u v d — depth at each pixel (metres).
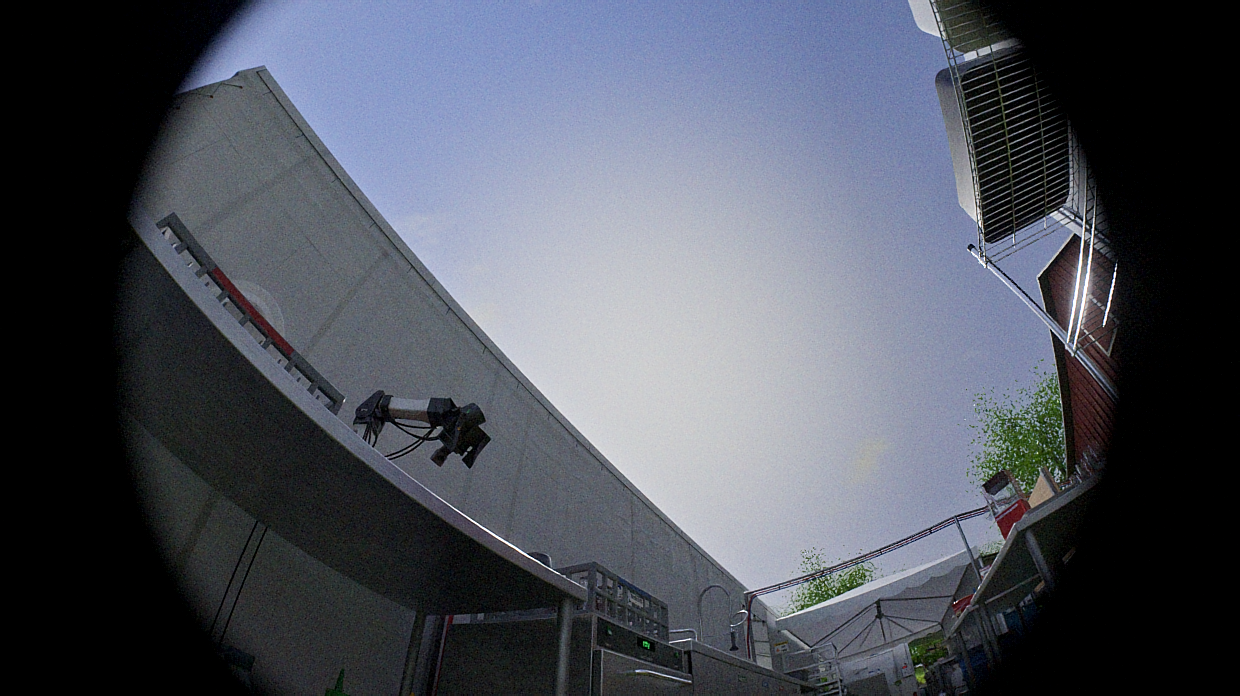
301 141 1.618
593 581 1.174
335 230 1.696
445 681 1.057
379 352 1.712
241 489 0.790
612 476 3.160
